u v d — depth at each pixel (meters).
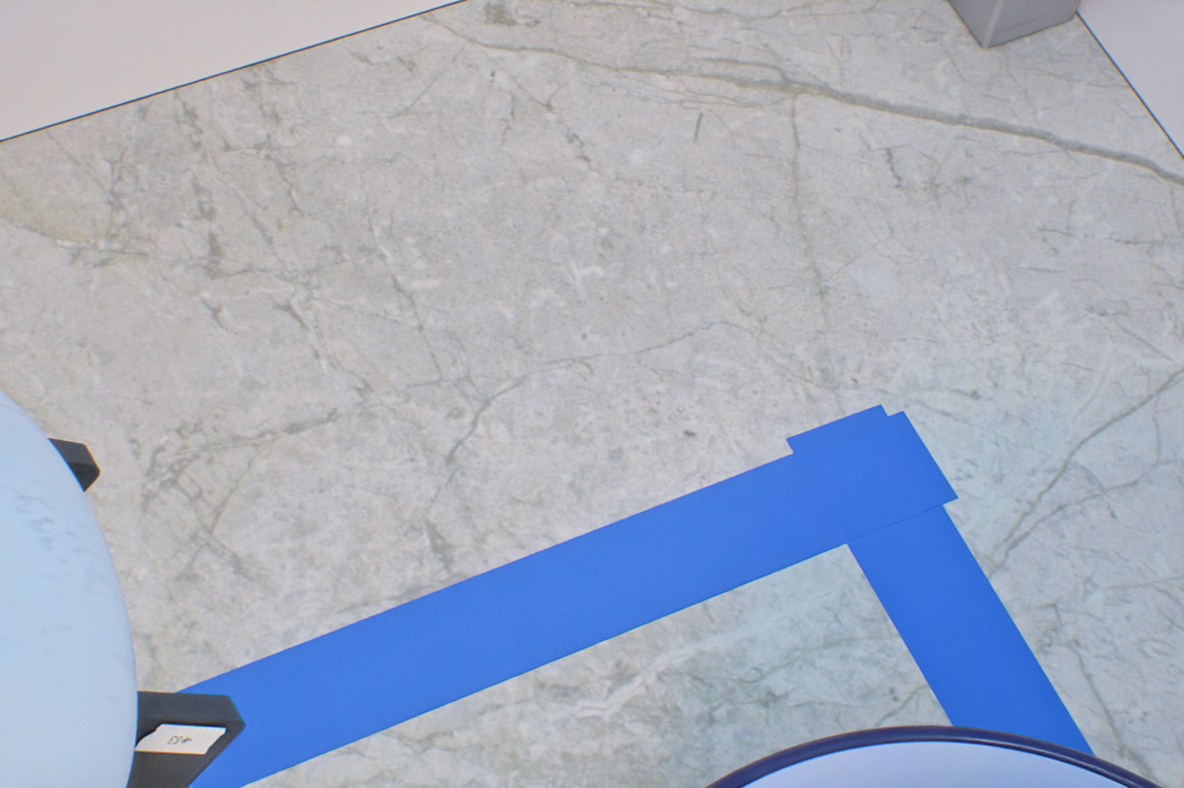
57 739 0.269
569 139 0.784
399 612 0.689
